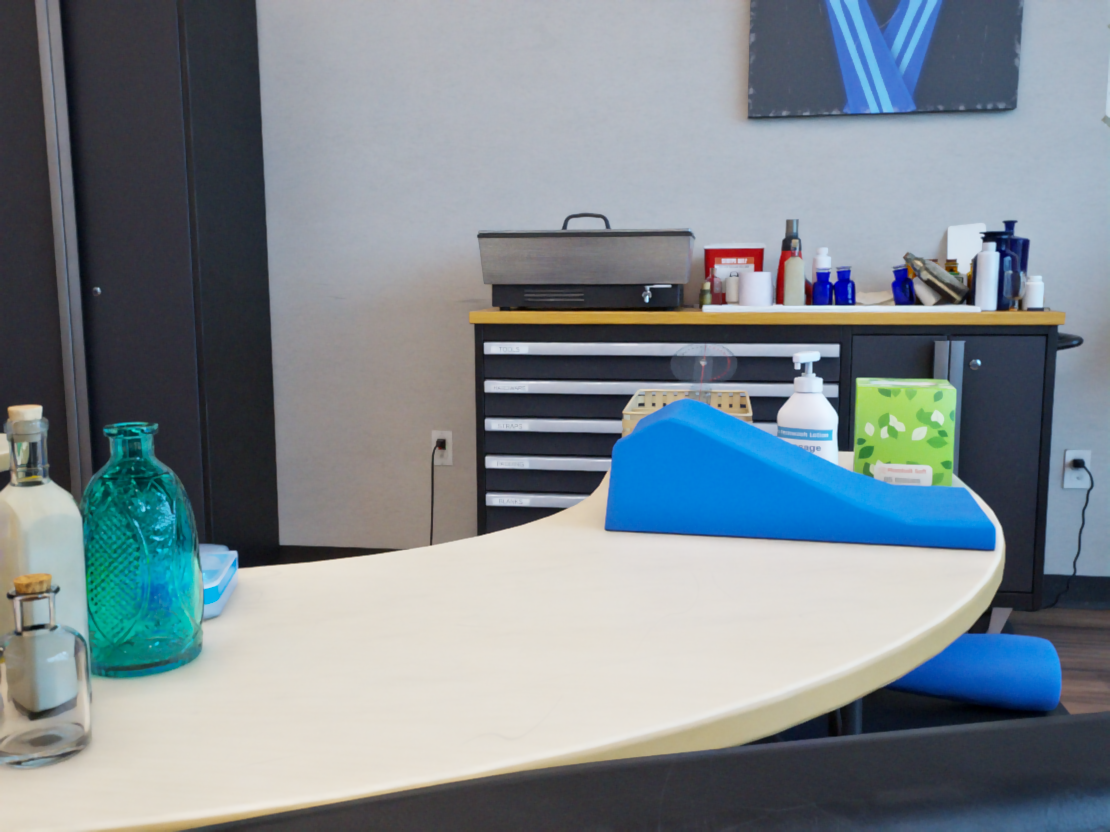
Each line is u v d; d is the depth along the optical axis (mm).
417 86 3311
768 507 1069
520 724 641
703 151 3208
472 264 3360
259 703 675
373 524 3526
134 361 3069
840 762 360
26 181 3044
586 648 768
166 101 2951
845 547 1044
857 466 1313
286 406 3517
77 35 2964
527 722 644
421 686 700
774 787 343
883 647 772
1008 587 2745
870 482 1185
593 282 2802
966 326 2675
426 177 3345
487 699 678
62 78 2959
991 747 376
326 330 3461
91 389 3100
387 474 3495
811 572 959
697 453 1080
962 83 3041
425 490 3483
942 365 2669
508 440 2892
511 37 3248
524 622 825
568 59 3231
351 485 3519
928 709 1129
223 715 657
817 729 1080
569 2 3209
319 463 3526
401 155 3347
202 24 3004
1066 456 3164
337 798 559
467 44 3271
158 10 2920
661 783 341
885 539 1047
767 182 3192
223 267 3142
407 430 3465
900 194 3140
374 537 3532
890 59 3061
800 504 1062
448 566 981
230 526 3214
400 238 3383
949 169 3111
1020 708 1109
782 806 334
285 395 3512
